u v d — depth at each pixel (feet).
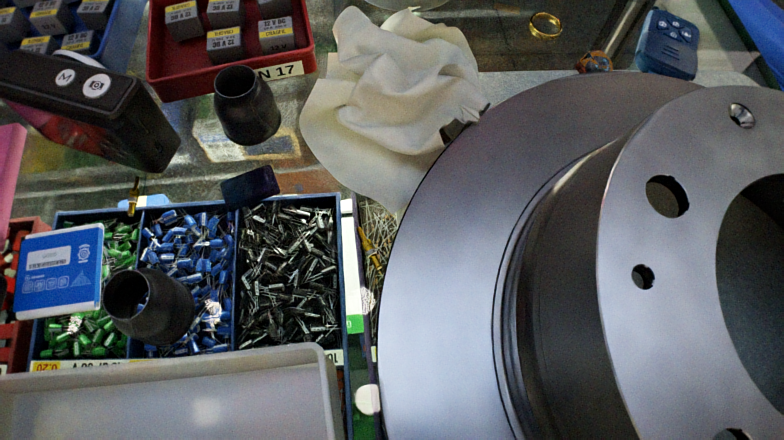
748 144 0.459
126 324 0.541
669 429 0.337
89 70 0.595
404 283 0.594
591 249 0.411
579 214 0.464
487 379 0.547
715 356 0.363
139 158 0.660
